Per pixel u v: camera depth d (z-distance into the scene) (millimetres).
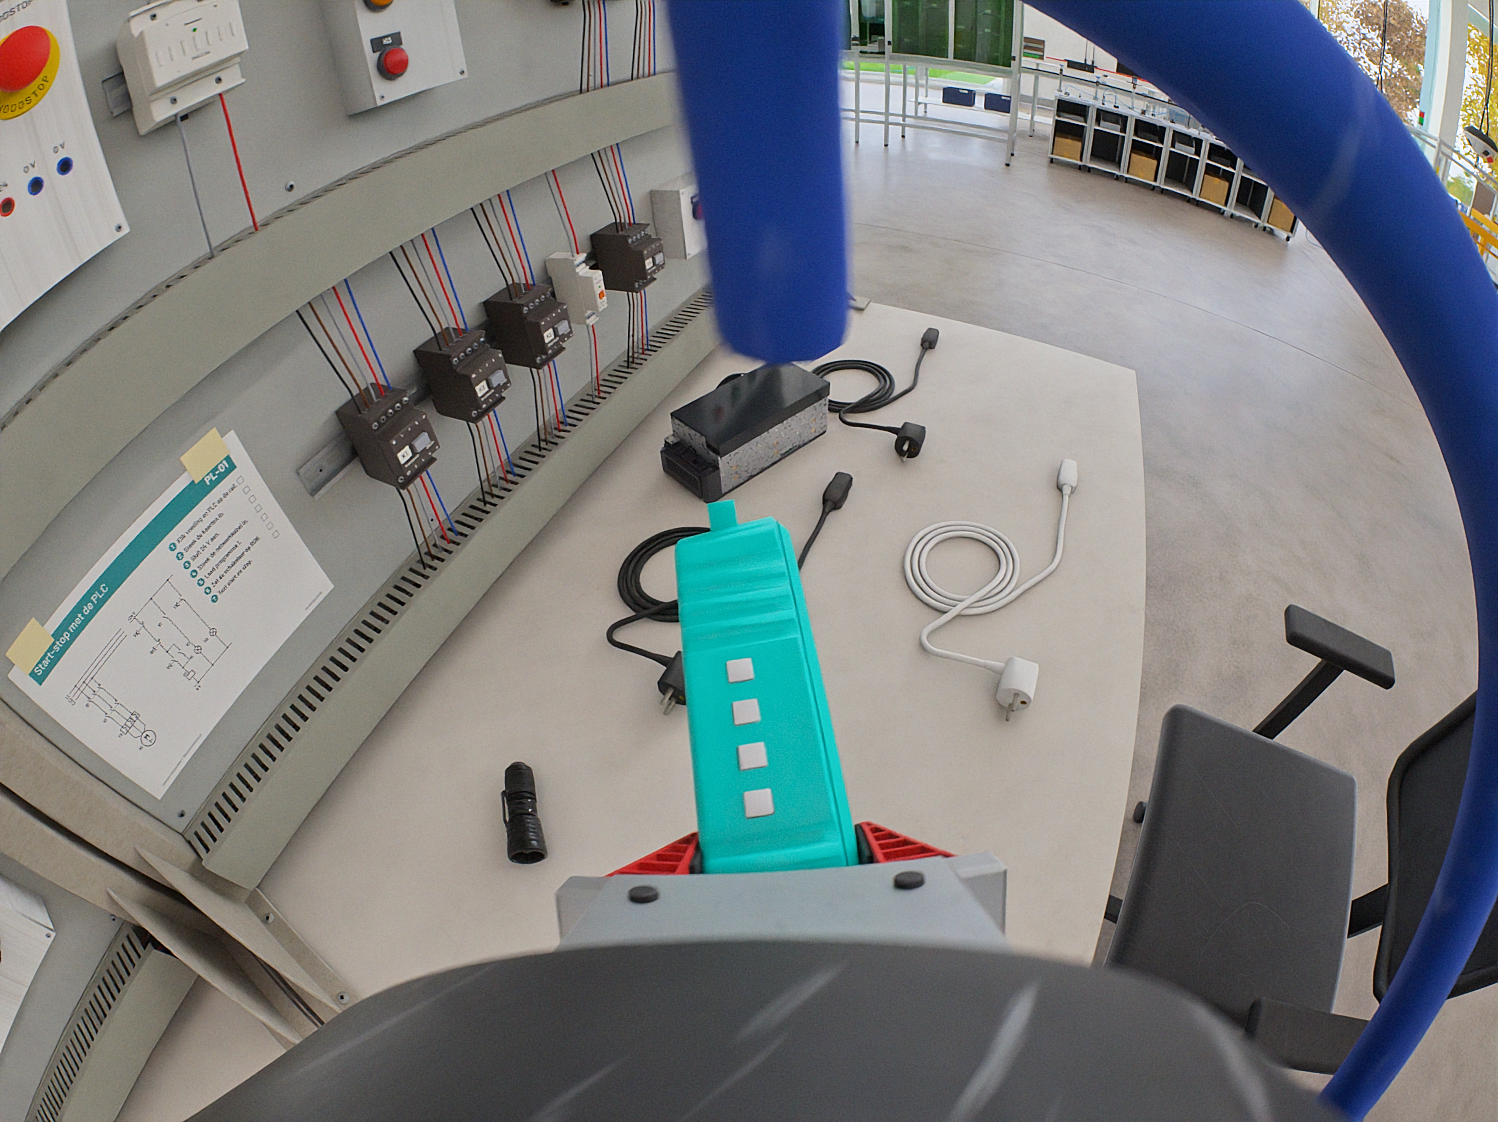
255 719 473
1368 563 1477
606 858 497
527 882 483
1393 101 14459
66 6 107
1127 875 1040
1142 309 2710
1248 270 3301
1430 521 1562
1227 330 2596
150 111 207
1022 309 2671
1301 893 556
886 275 2950
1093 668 577
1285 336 2600
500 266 550
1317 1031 305
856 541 721
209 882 405
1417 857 420
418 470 525
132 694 347
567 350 749
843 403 897
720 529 252
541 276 661
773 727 194
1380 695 1153
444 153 426
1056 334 2502
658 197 781
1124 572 656
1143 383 2226
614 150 683
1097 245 3352
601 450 791
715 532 250
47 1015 220
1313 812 630
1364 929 493
